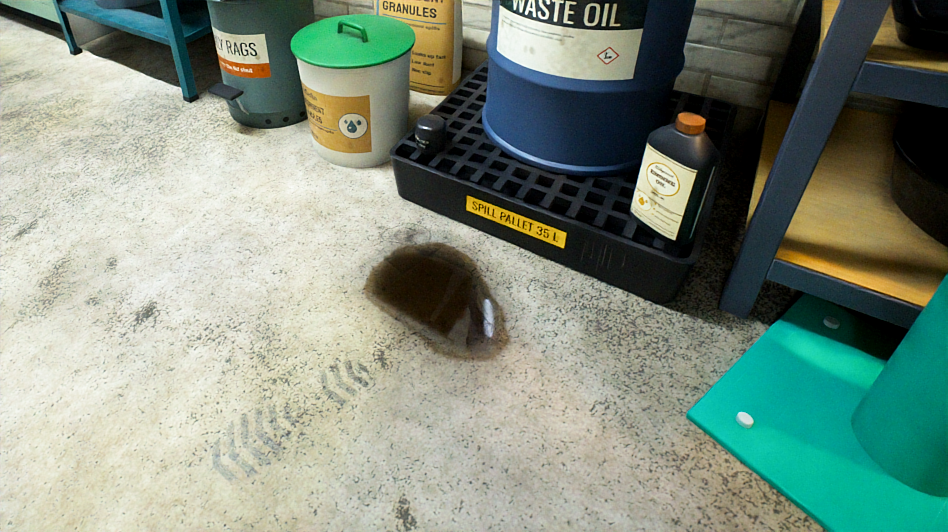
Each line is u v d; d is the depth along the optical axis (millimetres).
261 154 1477
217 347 968
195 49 2135
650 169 900
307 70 1295
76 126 1699
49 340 1012
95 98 1852
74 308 1073
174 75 1950
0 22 2646
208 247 1188
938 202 822
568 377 859
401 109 1350
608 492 720
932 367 629
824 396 789
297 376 905
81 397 907
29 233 1280
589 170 1073
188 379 918
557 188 1062
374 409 845
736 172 1235
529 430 796
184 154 1510
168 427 850
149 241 1221
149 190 1383
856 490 688
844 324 882
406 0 1572
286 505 741
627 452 759
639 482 727
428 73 1631
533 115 1081
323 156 1421
